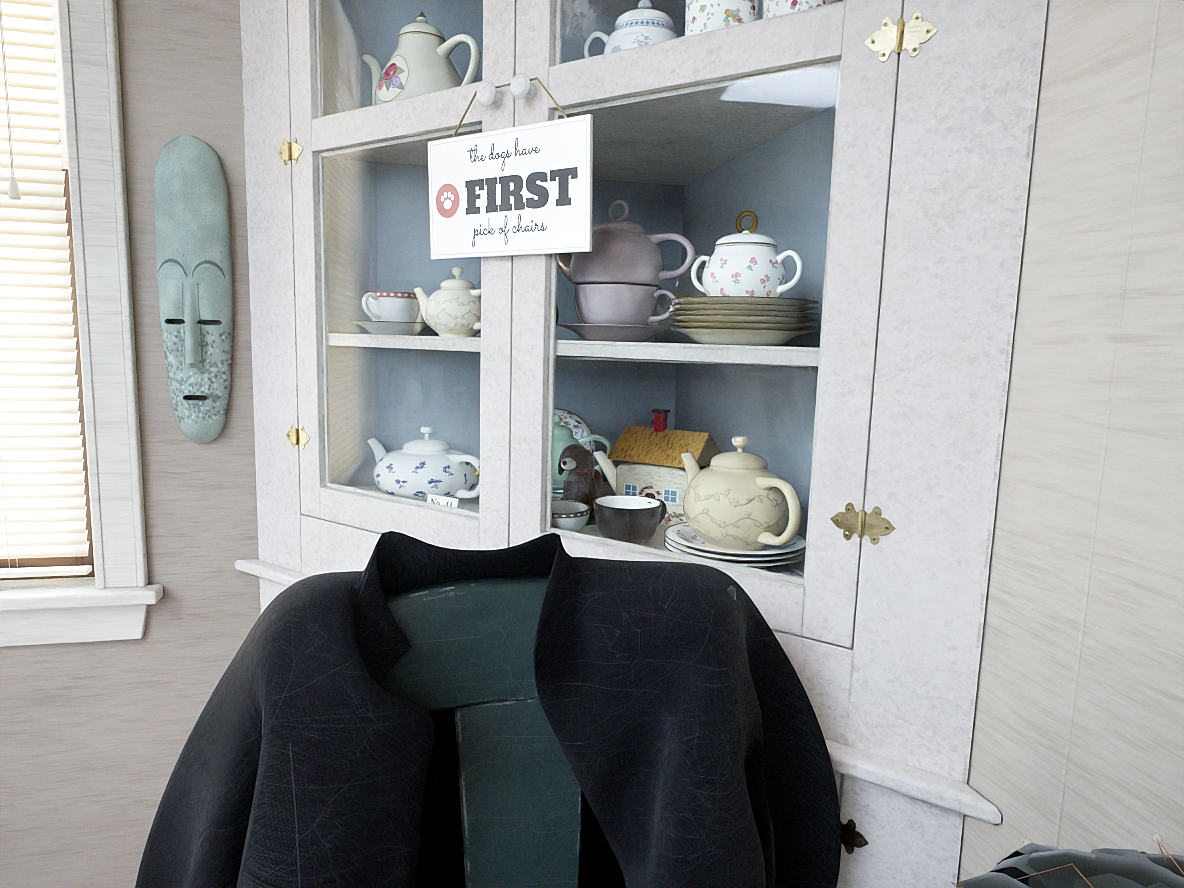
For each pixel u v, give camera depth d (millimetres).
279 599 605
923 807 755
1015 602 674
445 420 1409
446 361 1394
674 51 825
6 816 1346
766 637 724
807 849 762
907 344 721
